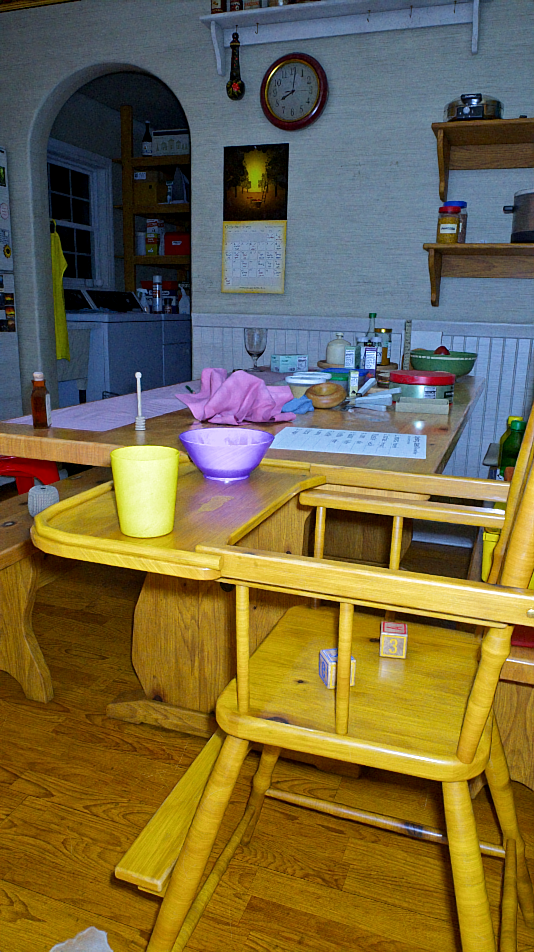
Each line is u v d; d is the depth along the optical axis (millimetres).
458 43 2518
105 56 2983
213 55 2827
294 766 1507
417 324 2785
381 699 770
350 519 2542
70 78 3094
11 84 3165
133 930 1097
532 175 2537
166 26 2863
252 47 2767
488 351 2728
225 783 761
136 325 4371
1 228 3263
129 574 2551
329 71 2691
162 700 1613
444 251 2536
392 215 2737
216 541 705
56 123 4663
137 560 656
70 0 2976
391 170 2699
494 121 2276
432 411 1605
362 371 2177
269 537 1419
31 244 3327
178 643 1559
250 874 1214
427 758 674
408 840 1302
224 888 1183
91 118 5021
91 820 1332
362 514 2522
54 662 1915
